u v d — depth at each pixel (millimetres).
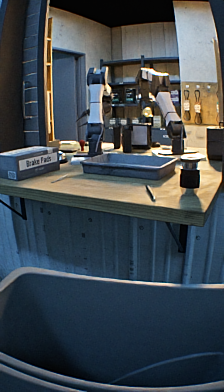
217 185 860
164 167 942
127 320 534
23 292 544
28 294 553
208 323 490
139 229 1111
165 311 508
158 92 1418
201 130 3169
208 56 2870
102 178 985
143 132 1569
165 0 2831
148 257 1125
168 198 752
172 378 552
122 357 570
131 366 575
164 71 4202
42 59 1313
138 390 257
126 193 808
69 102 4113
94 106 1302
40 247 1415
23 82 1349
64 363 619
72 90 4034
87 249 1253
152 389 256
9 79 1315
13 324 501
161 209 696
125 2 3018
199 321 494
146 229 1098
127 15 3633
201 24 2765
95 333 563
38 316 574
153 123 4455
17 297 525
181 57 3031
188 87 3086
